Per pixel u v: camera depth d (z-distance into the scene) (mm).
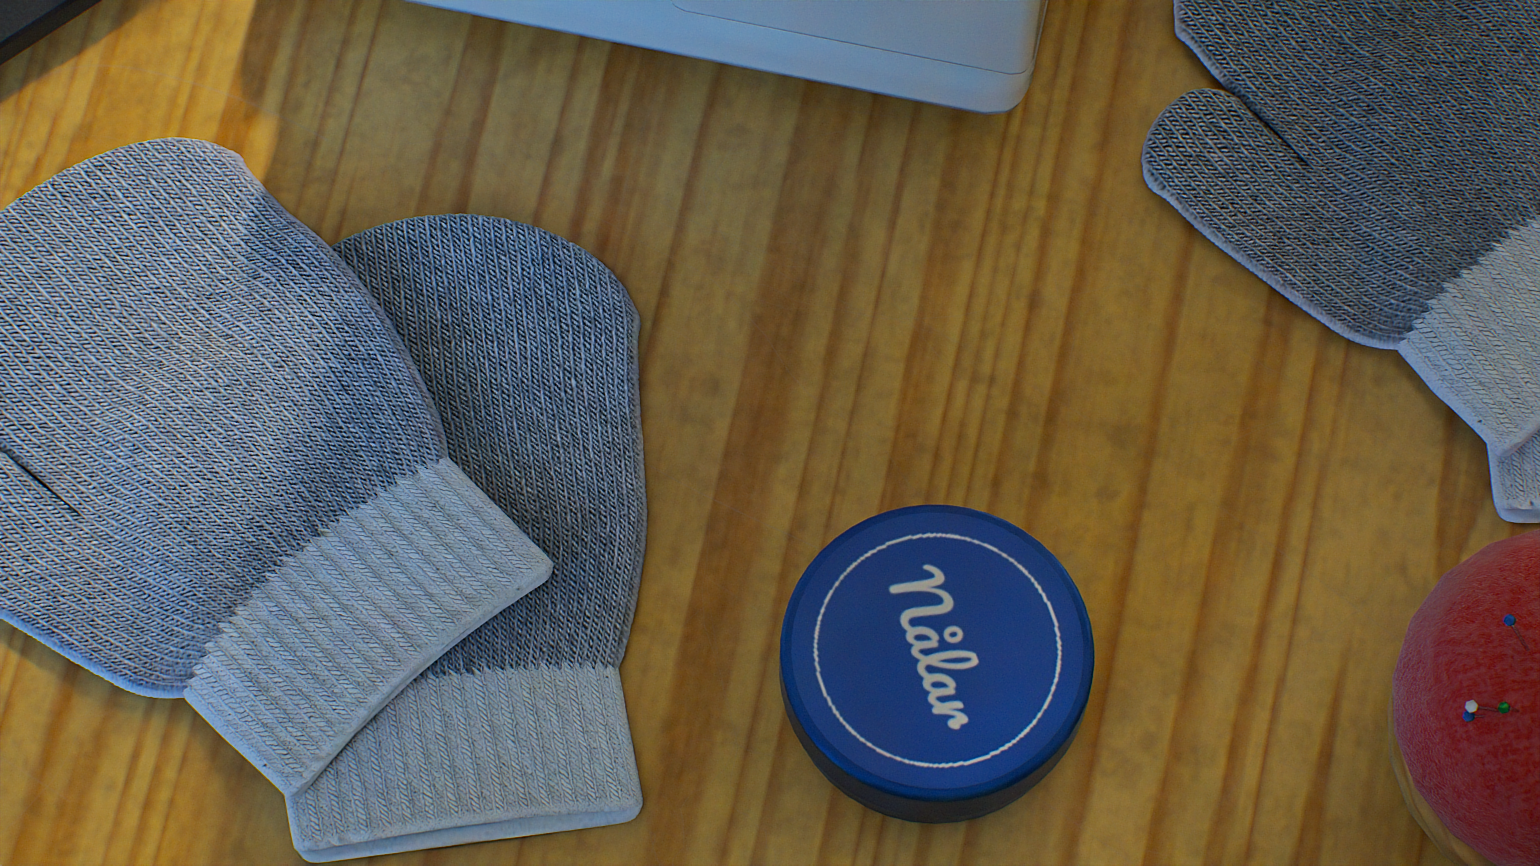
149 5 913
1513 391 871
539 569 855
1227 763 853
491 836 844
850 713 833
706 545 869
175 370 872
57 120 902
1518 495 868
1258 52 905
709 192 898
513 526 859
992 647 838
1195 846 846
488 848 845
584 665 854
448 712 850
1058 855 845
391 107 904
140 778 849
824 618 840
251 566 855
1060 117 905
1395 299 882
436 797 843
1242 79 903
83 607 857
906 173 900
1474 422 870
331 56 909
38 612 857
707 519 871
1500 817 817
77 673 857
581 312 882
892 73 882
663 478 874
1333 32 907
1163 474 875
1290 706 857
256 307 877
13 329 879
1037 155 901
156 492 861
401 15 912
